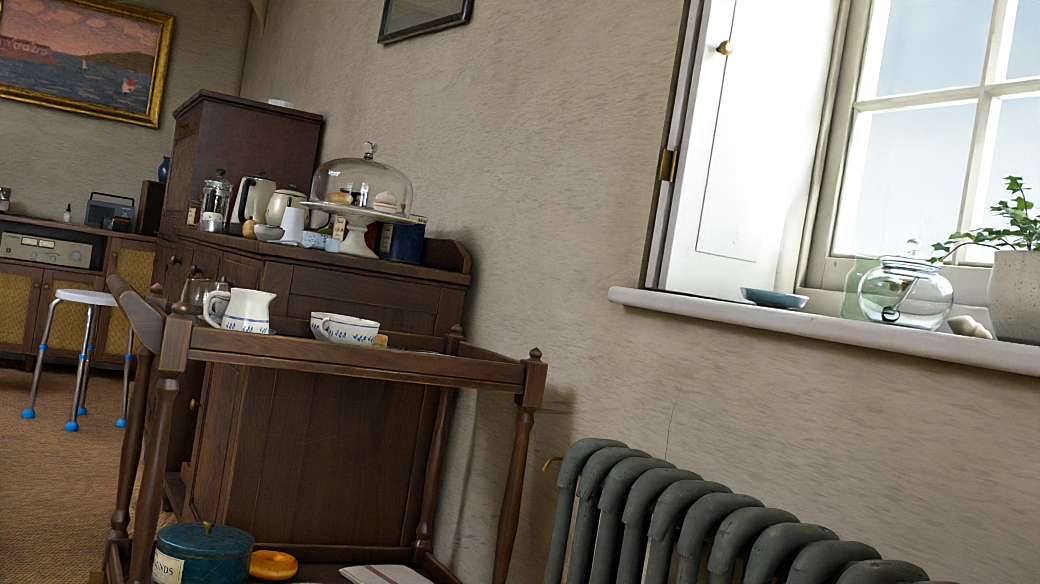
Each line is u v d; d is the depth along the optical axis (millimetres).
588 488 1374
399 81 3039
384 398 2208
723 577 1097
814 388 1250
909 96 1571
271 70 5074
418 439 2244
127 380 4214
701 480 1300
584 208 1861
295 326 1996
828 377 1231
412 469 2244
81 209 5629
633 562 1266
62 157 5567
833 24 1709
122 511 1871
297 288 2102
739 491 1351
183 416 3081
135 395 1866
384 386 2205
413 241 2476
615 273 1727
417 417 2244
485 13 2465
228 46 5900
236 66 5928
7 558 2458
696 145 1580
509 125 2233
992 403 1017
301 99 4306
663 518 1207
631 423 1615
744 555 1119
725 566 1095
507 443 2014
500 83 2314
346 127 3540
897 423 1124
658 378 1563
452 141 2548
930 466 1075
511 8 2318
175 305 1516
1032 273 1009
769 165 1641
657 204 1660
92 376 5384
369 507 2212
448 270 2331
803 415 1261
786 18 1633
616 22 1851
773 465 1298
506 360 1898
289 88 4582
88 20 5555
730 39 1590
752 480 1331
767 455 1311
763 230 1650
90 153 5627
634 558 1266
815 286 1696
